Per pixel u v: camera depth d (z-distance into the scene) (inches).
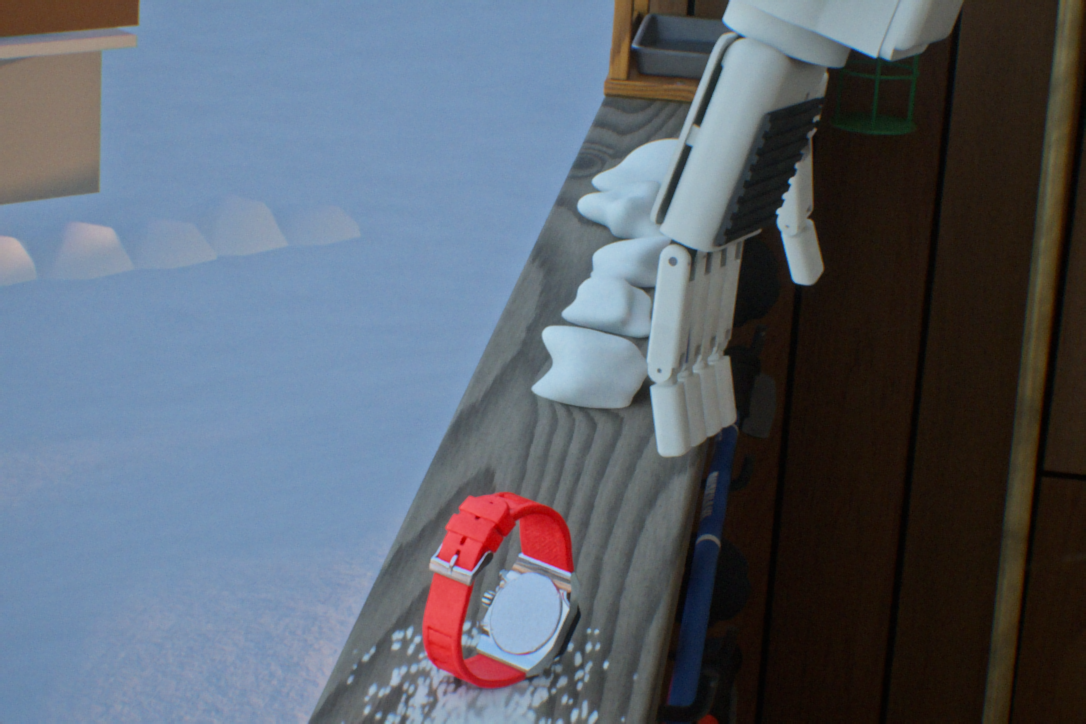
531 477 57.24
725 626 110.95
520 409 61.42
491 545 46.01
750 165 43.14
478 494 56.07
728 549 91.18
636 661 48.53
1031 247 105.06
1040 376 102.38
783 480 109.04
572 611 47.44
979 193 104.69
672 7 103.98
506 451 58.68
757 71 42.68
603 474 57.69
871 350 106.95
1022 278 105.45
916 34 42.07
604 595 51.35
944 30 43.67
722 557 91.22
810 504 109.05
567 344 62.15
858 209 105.41
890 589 109.70
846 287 106.34
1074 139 103.70
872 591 109.81
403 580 51.44
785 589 110.20
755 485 109.08
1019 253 105.18
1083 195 104.26
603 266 71.85
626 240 72.32
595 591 51.51
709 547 81.27
